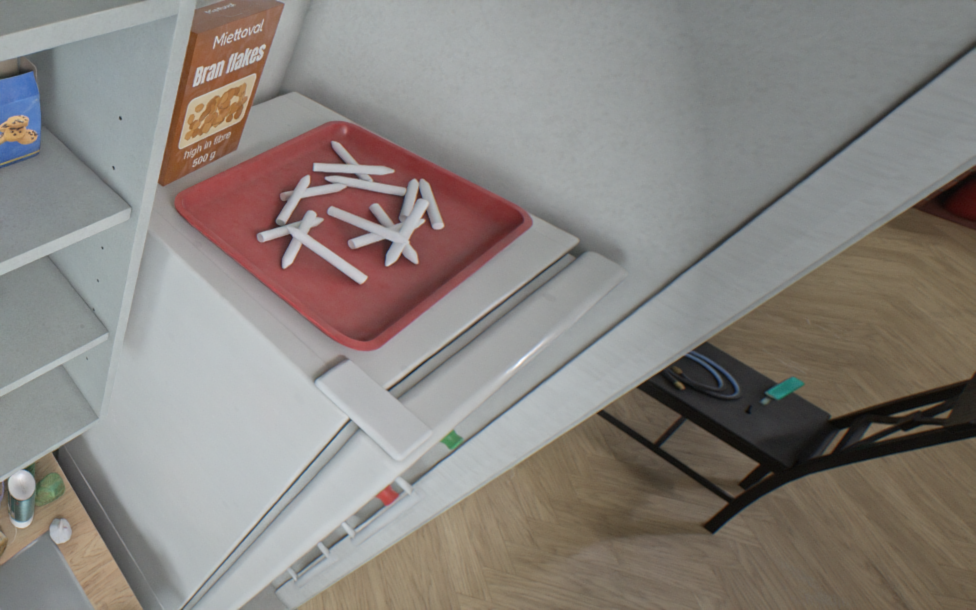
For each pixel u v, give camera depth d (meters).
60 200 0.565
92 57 0.529
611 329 0.792
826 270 2.931
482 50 0.819
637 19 0.667
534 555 1.926
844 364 2.493
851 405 2.341
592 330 0.813
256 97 1.141
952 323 2.658
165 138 0.493
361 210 0.811
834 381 2.428
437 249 0.747
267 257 0.739
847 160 0.560
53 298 0.753
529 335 0.646
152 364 0.919
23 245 0.515
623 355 0.779
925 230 3.157
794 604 1.808
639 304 0.754
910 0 0.508
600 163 0.742
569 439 2.243
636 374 0.777
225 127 0.871
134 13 0.383
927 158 0.520
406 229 0.731
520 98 0.797
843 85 0.554
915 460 2.161
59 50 0.582
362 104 1.014
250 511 0.796
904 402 1.690
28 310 0.738
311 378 0.602
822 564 1.894
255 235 0.773
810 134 0.582
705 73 0.633
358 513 1.381
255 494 0.769
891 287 2.836
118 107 0.518
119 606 1.108
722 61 0.619
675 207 0.691
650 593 1.836
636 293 0.753
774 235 0.619
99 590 1.130
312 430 0.620
